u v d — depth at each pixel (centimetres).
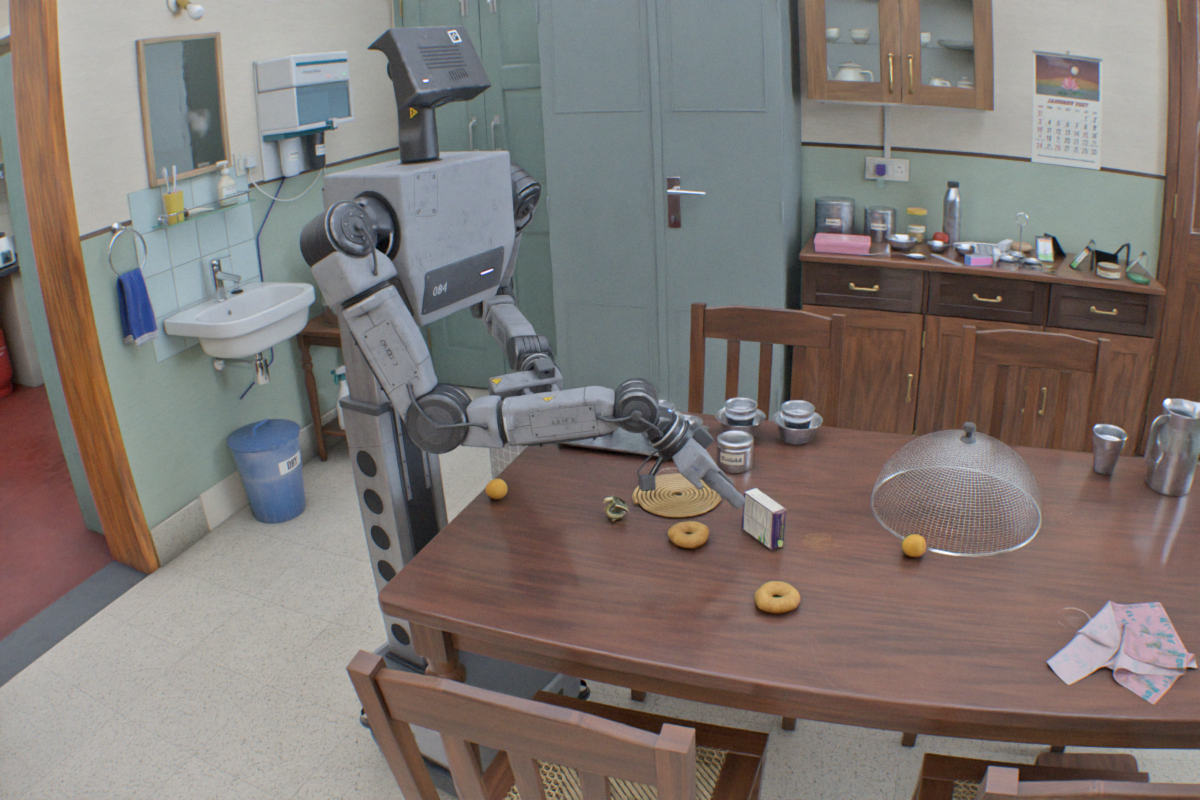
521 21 341.4
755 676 106.7
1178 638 98.7
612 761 80.3
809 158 323.1
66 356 239.4
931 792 115.5
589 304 326.1
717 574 130.2
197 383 283.5
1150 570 116.0
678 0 270.3
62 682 205.6
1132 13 248.7
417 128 137.8
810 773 177.5
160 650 225.0
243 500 311.4
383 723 91.5
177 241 266.2
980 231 306.7
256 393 314.8
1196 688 88.3
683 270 307.0
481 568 135.0
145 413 260.3
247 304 290.0
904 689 100.7
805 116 317.3
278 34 297.3
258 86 289.9
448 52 133.8
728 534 141.1
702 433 131.8
